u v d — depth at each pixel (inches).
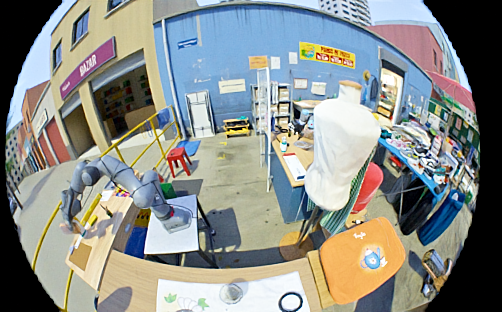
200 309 14.09
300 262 20.68
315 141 23.20
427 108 119.71
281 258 43.69
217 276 19.96
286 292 16.21
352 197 24.23
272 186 77.15
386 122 159.37
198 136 143.07
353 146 15.32
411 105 119.94
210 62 109.08
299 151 52.89
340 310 20.05
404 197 38.61
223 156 108.09
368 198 25.73
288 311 12.67
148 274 18.52
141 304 12.21
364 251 17.12
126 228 30.86
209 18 84.37
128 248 38.02
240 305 15.04
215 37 96.00
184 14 78.33
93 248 19.30
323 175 22.69
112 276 15.16
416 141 47.53
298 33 94.23
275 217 60.17
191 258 45.47
